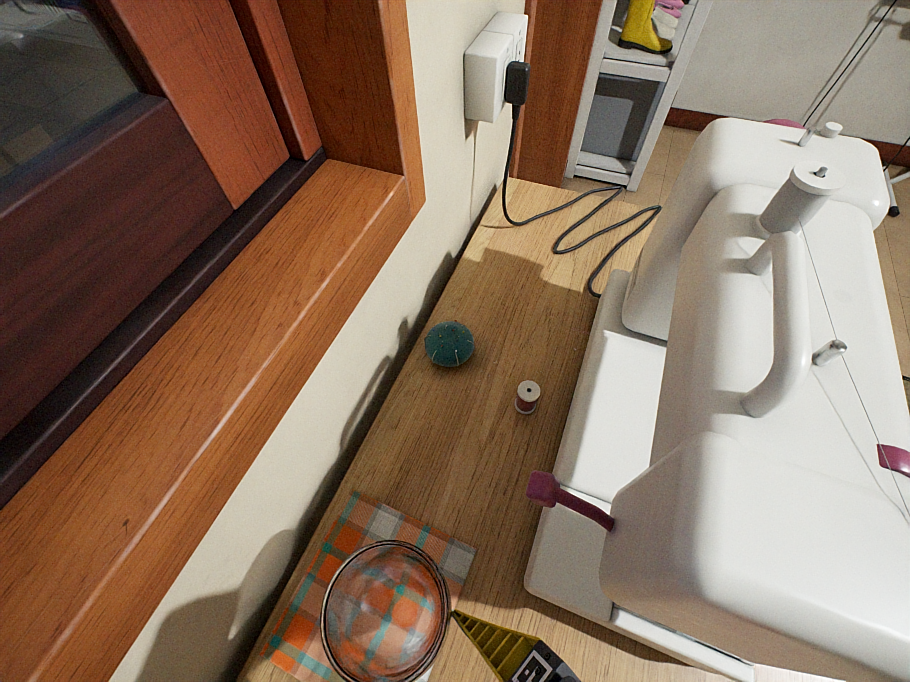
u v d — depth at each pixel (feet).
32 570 0.731
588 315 1.951
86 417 0.895
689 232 1.147
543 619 1.311
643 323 1.496
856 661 0.516
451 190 1.877
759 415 0.649
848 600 0.520
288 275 1.098
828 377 0.694
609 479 1.300
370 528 1.458
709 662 1.051
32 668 0.655
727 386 0.698
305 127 1.247
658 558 0.633
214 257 1.088
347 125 1.250
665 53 4.945
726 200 0.967
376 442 1.642
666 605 0.677
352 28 1.012
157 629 0.936
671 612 0.713
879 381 0.688
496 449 1.613
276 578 1.416
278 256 1.137
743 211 0.926
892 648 0.498
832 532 0.563
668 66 4.898
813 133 1.014
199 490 0.870
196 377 0.936
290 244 1.161
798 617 0.519
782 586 0.530
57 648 0.673
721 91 6.473
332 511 1.505
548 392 1.740
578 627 1.297
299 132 1.230
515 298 2.018
